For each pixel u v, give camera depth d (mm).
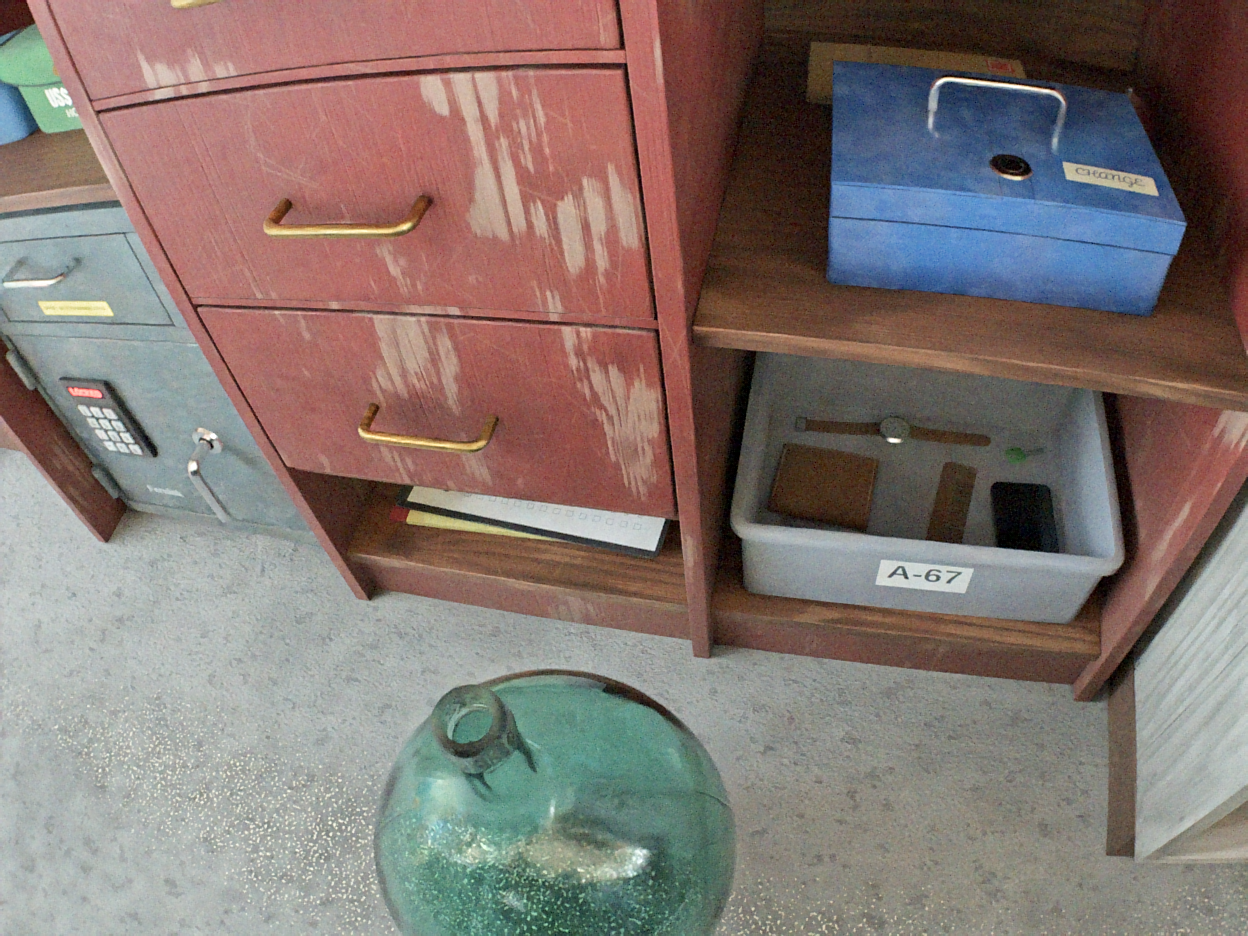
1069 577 776
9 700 1040
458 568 983
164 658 1062
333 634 1061
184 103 528
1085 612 850
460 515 1013
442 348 674
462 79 480
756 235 666
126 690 1037
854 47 824
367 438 729
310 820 913
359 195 568
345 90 500
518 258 583
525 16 439
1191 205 648
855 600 887
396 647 1041
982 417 1010
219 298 689
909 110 601
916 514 949
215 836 906
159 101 535
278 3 456
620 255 562
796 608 903
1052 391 950
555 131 497
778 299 619
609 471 748
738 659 982
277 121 529
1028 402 972
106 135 565
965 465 976
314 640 1058
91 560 1178
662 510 775
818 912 796
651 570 953
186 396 921
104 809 933
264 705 1008
